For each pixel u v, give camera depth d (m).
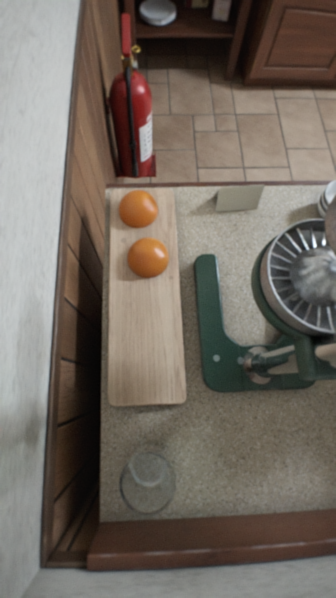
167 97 1.847
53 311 0.424
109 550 0.337
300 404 0.466
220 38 2.023
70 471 0.462
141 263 0.483
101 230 0.844
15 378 0.299
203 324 0.475
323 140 1.766
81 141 0.610
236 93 1.867
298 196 0.581
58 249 0.451
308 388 0.473
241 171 1.686
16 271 0.310
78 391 0.529
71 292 0.505
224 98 1.852
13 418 0.291
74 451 0.490
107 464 0.436
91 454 0.619
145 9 1.645
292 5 1.391
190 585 0.299
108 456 0.440
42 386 0.372
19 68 0.325
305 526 0.373
